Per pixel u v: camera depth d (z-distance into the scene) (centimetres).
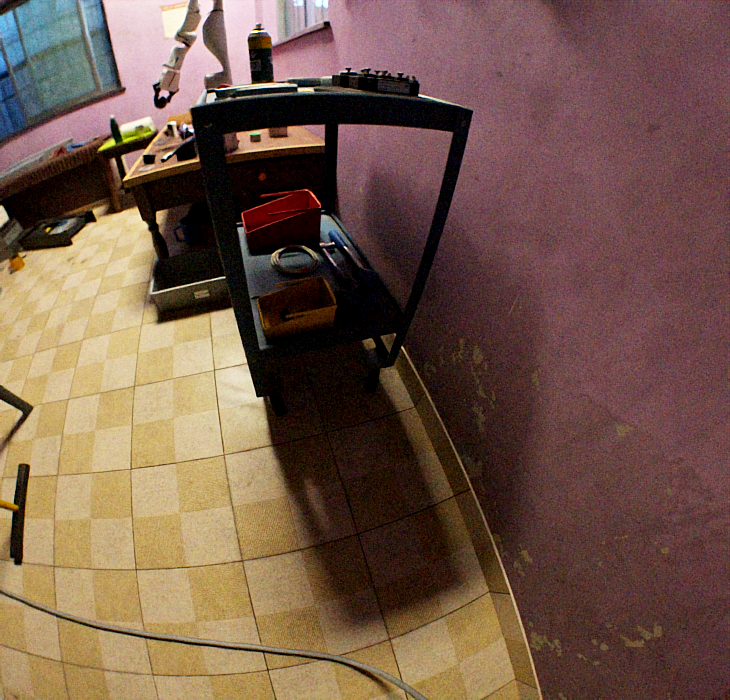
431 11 30.7
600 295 25.0
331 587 56.3
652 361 18.2
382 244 87.4
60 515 65.6
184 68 172.7
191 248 148.4
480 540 54.9
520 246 37.6
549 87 20.7
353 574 58.0
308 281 69.5
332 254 87.5
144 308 120.8
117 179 201.5
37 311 127.1
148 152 120.2
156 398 92.5
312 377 95.5
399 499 69.3
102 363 102.7
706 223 8.7
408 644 44.2
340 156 98.6
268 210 96.0
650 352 18.4
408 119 31.4
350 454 78.7
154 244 120.9
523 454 43.1
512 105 28.1
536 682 23.8
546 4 12.9
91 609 49.0
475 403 57.5
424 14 32.6
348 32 59.1
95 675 36.2
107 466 77.1
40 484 71.2
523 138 29.2
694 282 11.6
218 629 49.6
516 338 43.0
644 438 19.0
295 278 80.8
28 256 172.1
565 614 25.3
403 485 71.6
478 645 39.9
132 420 87.4
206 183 33.8
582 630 20.1
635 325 20.3
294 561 61.1
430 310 70.0
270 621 51.2
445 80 38.2
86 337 112.1
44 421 86.3
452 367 64.8
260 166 104.9
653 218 14.9
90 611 48.6
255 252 89.9
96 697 31.6
